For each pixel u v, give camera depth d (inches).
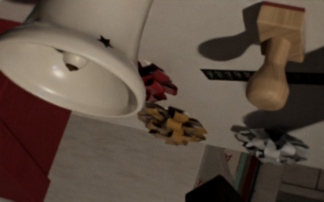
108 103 14.79
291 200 71.03
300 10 18.61
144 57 24.22
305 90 22.86
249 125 26.77
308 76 21.90
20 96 24.93
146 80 24.67
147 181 32.71
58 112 28.63
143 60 24.39
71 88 14.97
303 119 24.87
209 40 21.81
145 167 33.01
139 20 13.81
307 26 19.41
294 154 26.81
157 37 22.64
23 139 25.93
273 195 63.27
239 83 23.84
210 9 20.16
